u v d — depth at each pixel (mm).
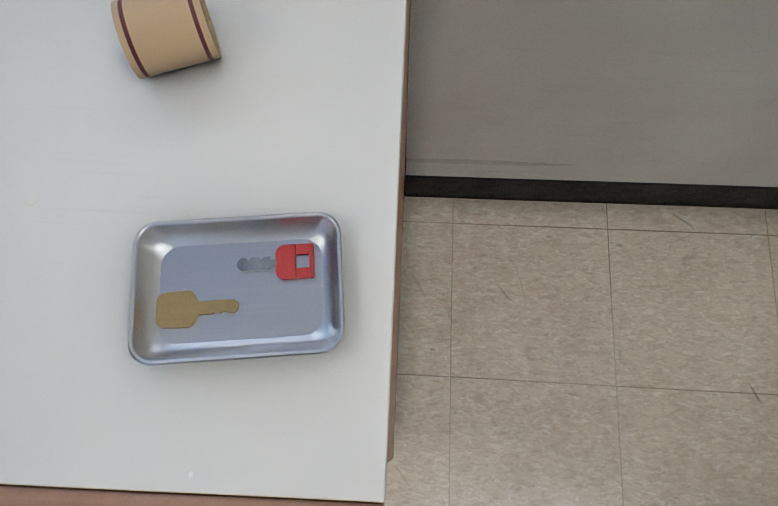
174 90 494
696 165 1249
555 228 1418
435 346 1354
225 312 444
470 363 1343
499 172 1317
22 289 454
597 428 1304
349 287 449
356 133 481
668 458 1286
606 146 1191
